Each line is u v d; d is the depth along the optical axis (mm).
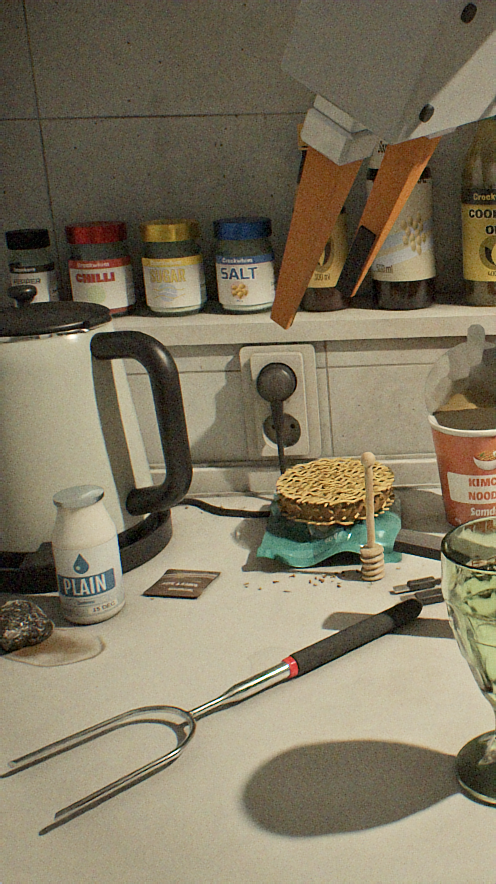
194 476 1016
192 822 554
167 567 865
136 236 1079
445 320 993
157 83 1040
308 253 354
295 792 576
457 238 1099
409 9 292
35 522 820
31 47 1025
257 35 1034
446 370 916
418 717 644
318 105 319
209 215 1078
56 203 1066
